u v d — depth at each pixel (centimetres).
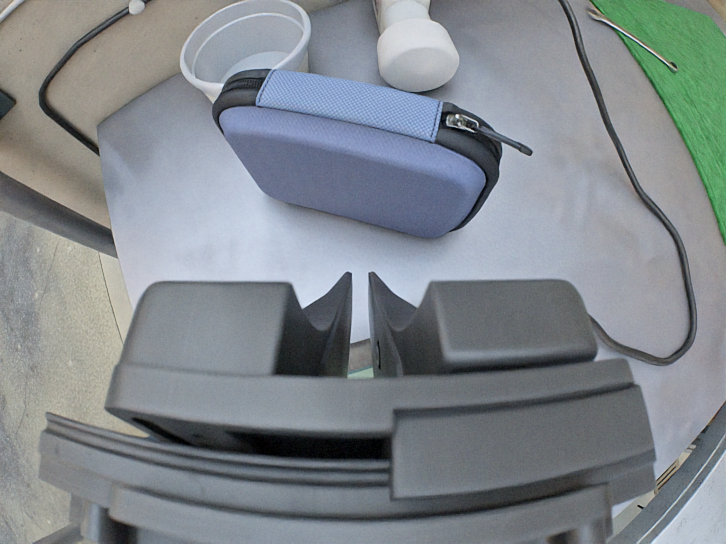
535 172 25.8
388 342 7.7
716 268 23.8
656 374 22.4
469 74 27.7
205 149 26.9
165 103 28.1
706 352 22.4
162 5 21.3
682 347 22.3
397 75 24.5
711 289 23.5
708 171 25.4
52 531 85.5
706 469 20.9
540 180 25.7
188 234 25.5
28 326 103.1
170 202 26.1
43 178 29.3
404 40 21.7
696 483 20.6
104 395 98.1
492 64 28.0
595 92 20.6
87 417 96.5
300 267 24.8
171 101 28.1
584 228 24.9
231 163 26.5
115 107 28.4
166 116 27.8
